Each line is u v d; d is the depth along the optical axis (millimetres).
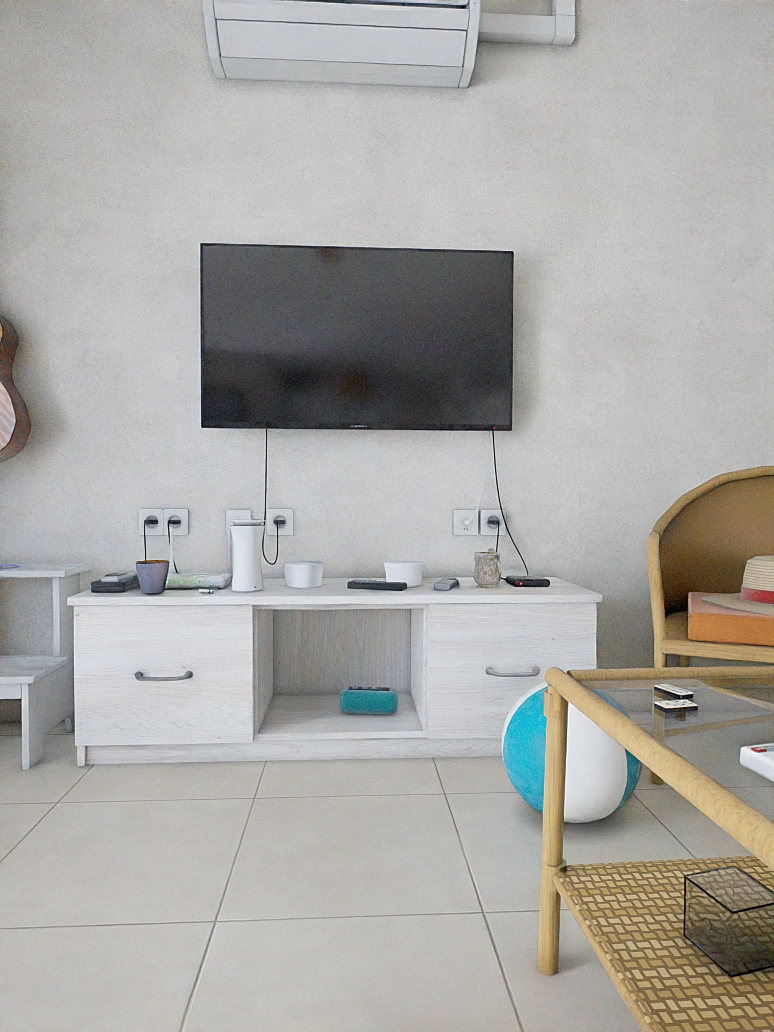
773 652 1505
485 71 2098
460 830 1388
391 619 2106
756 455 2184
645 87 2130
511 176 2112
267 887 1182
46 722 1791
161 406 2067
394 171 2090
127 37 2031
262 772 1681
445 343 2031
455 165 2100
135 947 1022
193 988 937
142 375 2061
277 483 2094
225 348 1992
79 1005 905
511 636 1753
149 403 2064
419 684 1856
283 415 2008
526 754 1360
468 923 1083
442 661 1744
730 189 2155
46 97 2022
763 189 2161
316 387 2011
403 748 1776
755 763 613
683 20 2131
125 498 2068
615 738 743
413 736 1765
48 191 2030
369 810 1477
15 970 971
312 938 1044
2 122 2017
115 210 2043
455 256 2025
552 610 1758
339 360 2013
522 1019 883
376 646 2105
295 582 1860
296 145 2070
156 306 2058
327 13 1878
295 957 1001
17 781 1622
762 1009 696
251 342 1996
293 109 2066
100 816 1444
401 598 1721
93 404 2054
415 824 1413
